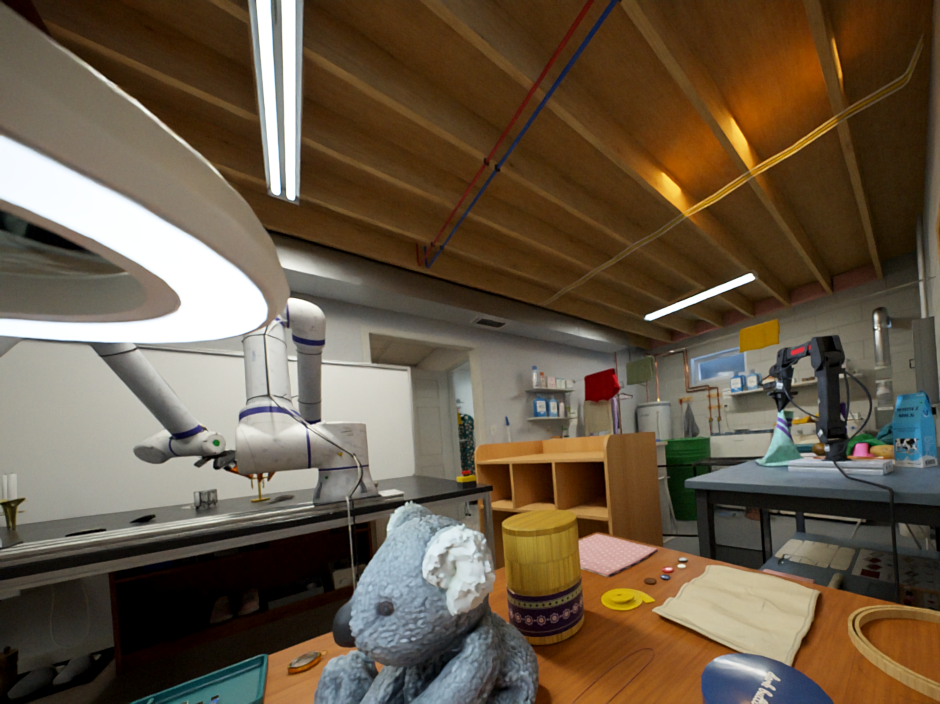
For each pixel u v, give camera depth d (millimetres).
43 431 1428
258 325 129
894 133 1781
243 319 122
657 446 2999
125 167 62
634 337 4995
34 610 1626
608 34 1247
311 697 320
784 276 3422
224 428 1798
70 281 111
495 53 1132
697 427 4796
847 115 1521
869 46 1353
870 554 1715
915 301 3093
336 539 2463
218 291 101
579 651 359
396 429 2387
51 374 1447
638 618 415
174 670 1547
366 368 2275
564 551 382
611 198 2110
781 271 3304
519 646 283
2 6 50
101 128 58
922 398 1112
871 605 405
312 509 1071
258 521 983
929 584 1372
